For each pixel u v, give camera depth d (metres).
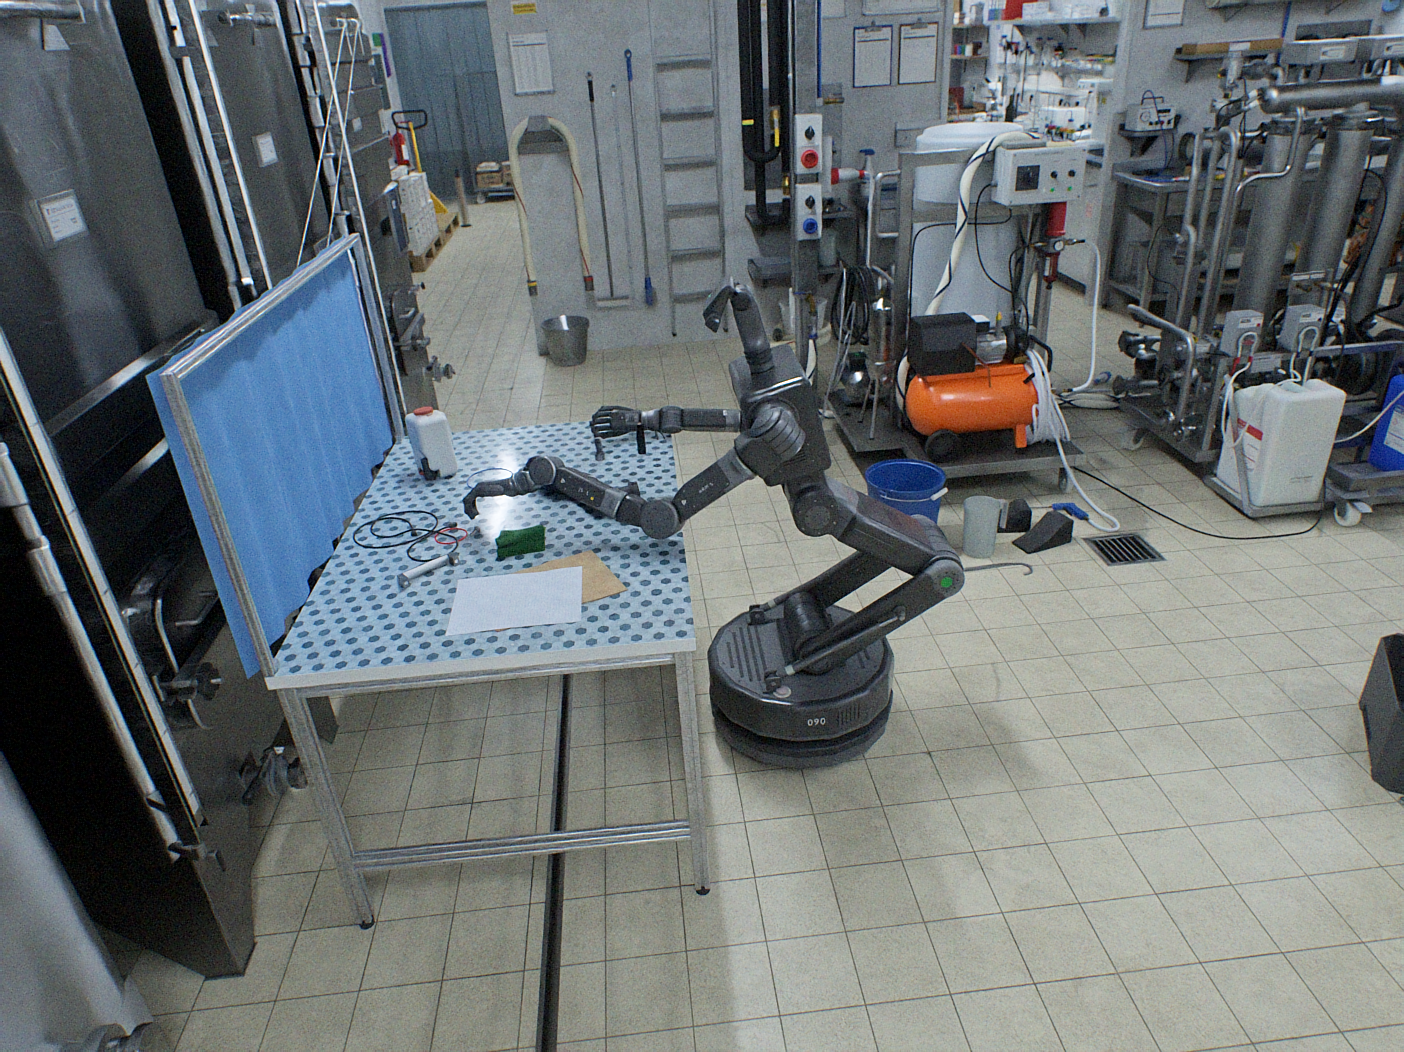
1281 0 5.389
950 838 2.323
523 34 5.244
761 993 1.984
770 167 5.682
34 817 1.465
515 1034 1.937
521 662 1.861
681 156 5.622
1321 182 3.807
